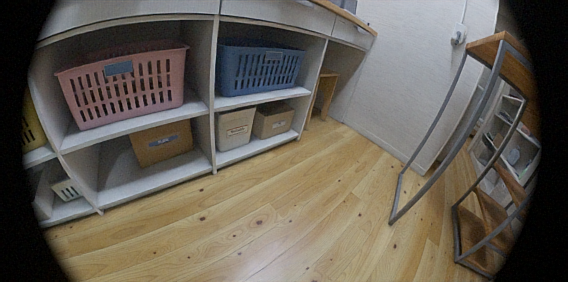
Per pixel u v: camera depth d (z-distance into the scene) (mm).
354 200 819
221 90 701
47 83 184
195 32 571
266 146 972
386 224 702
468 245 474
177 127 695
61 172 364
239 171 853
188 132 752
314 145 1169
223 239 548
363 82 1317
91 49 470
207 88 571
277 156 1007
